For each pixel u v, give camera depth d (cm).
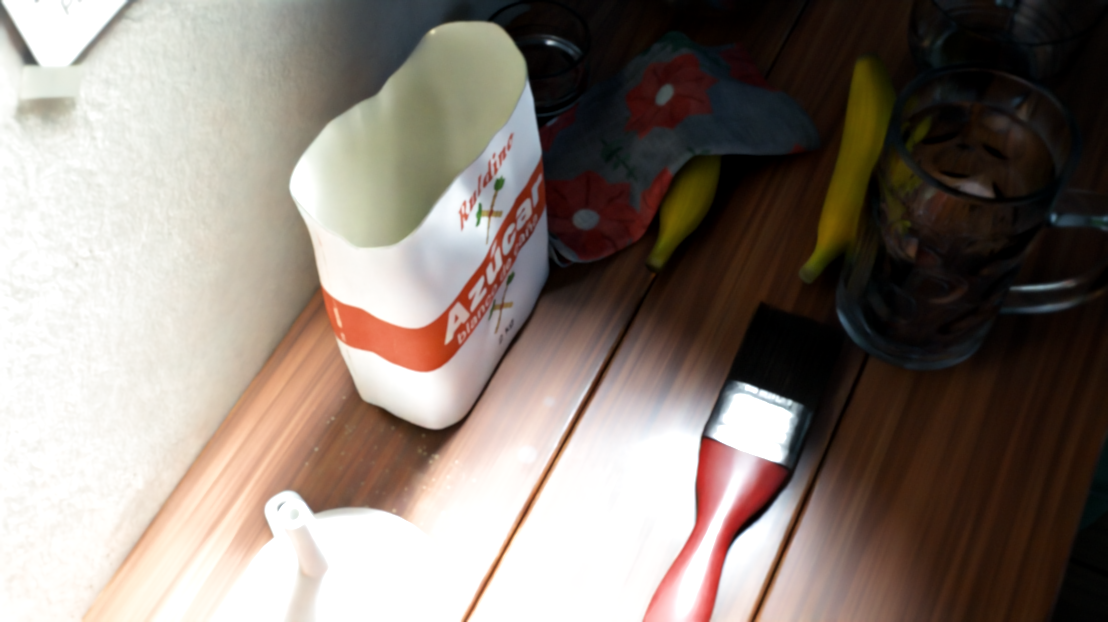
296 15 59.0
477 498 64.7
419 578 60.1
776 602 61.3
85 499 58.4
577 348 69.4
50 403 53.0
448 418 65.4
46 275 49.5
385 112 58.1
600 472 65.3
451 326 58.8
